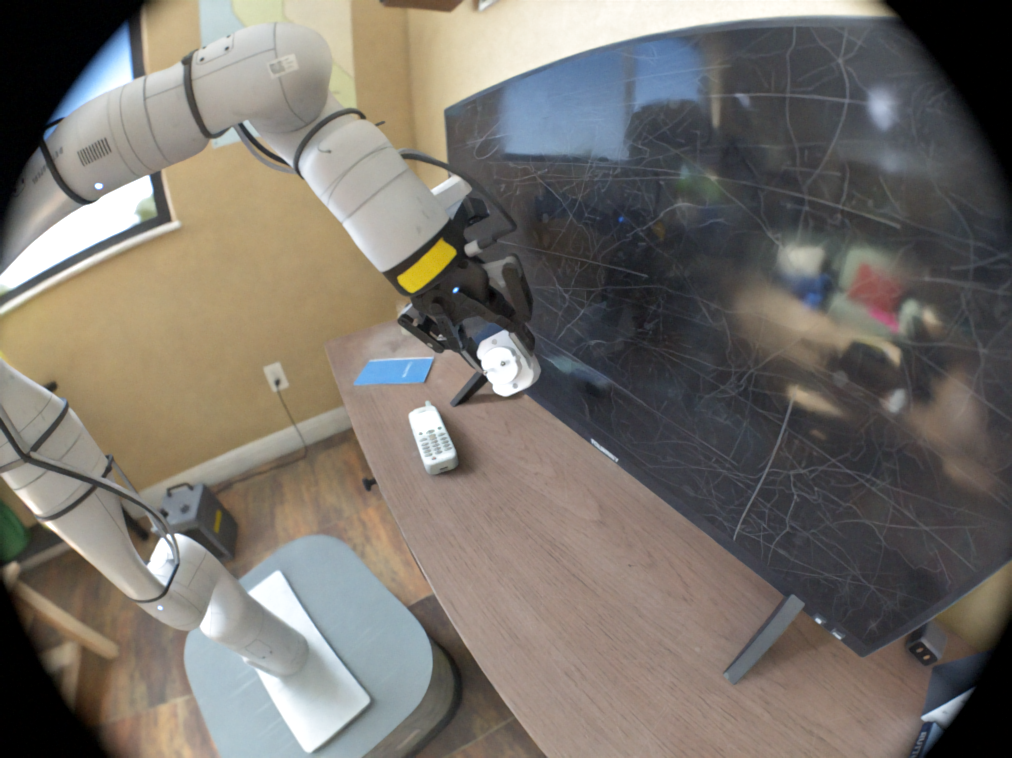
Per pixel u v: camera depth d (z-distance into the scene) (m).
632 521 0.380
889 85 0.068
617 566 0.333
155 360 0.822
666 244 0.239
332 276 1.123
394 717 0.381
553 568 0.337
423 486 0.435
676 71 0.160
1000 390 0.072
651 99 0.187
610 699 0.222
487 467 0.462
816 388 0.177
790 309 0.177
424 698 0.427
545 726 0.207
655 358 0.292
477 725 0.561
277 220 0.908
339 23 0.641
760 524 0.244
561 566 0.338
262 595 0.519
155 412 0.881
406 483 0.439
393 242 0.227
